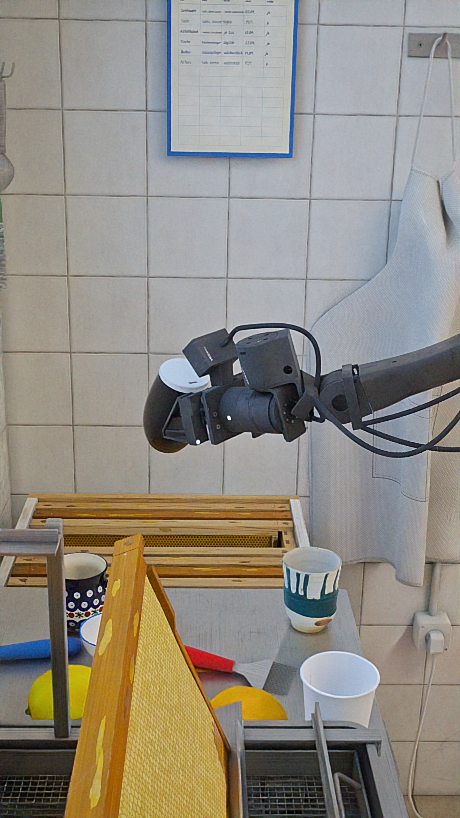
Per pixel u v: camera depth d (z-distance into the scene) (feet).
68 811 1.811
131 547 2.767
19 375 6.272
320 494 6.490
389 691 7.112
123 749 2.004
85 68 5.673
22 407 6.343
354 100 5.762
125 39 5.626
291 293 6.133
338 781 3.052
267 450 6.476
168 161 5.854
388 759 3.598
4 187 5.528
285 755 3.267
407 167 5.894
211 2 5.497
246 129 5.724
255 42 5.570
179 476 6.524
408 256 5.870
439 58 5.695
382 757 3.608
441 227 5.713
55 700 3.104
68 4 5.559
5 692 3.938
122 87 5.712
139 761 2.078
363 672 3.569
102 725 2.018
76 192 5.903
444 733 7.242
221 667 4.075
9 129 5.776
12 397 6.319
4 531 2.841
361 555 6.621
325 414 4.045
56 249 6.013
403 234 5.825
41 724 3.237
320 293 6.137
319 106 5.769
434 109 5.788
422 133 5.831
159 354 6.245
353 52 5.674
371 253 6.061
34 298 6.110
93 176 5.874
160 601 2.772
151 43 5.636
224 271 6.079
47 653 4.138
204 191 5.916
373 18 5.617
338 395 4.147
